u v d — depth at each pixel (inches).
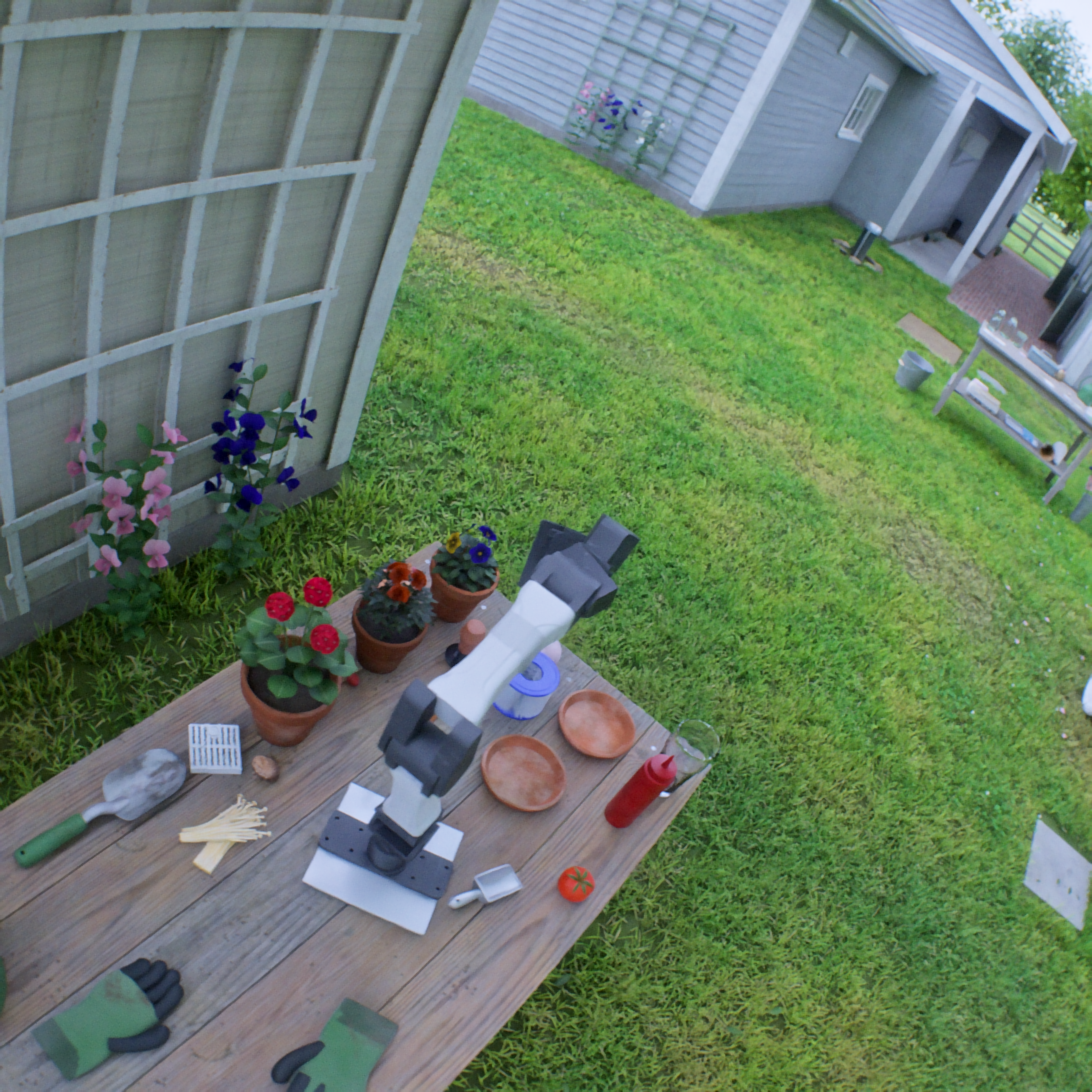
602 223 225.87
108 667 77.96
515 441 132.38
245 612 90.21
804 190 345.79
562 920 47.10
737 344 195.88
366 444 119.07
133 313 62.82
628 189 267.74
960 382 222.53
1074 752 129.90
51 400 60.82
